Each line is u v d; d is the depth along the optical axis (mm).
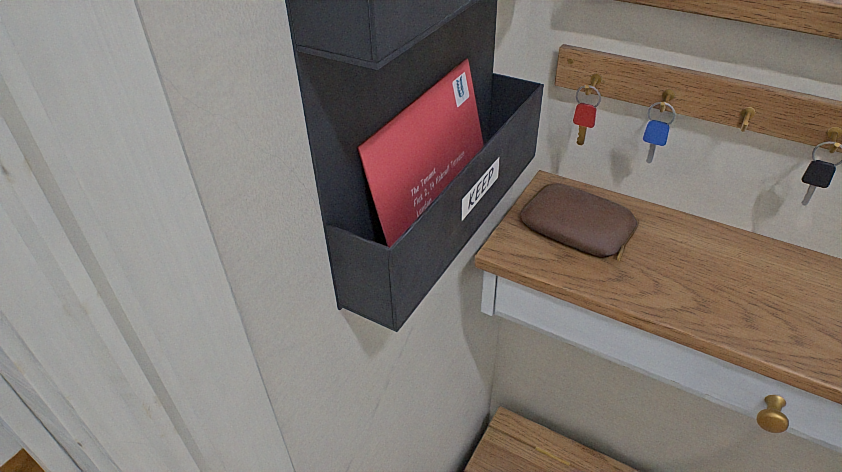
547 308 598
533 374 967
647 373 585
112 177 217
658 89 571
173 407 297
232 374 319
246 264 334
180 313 271
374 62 286
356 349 499
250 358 329
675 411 841
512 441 975
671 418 854
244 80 287
